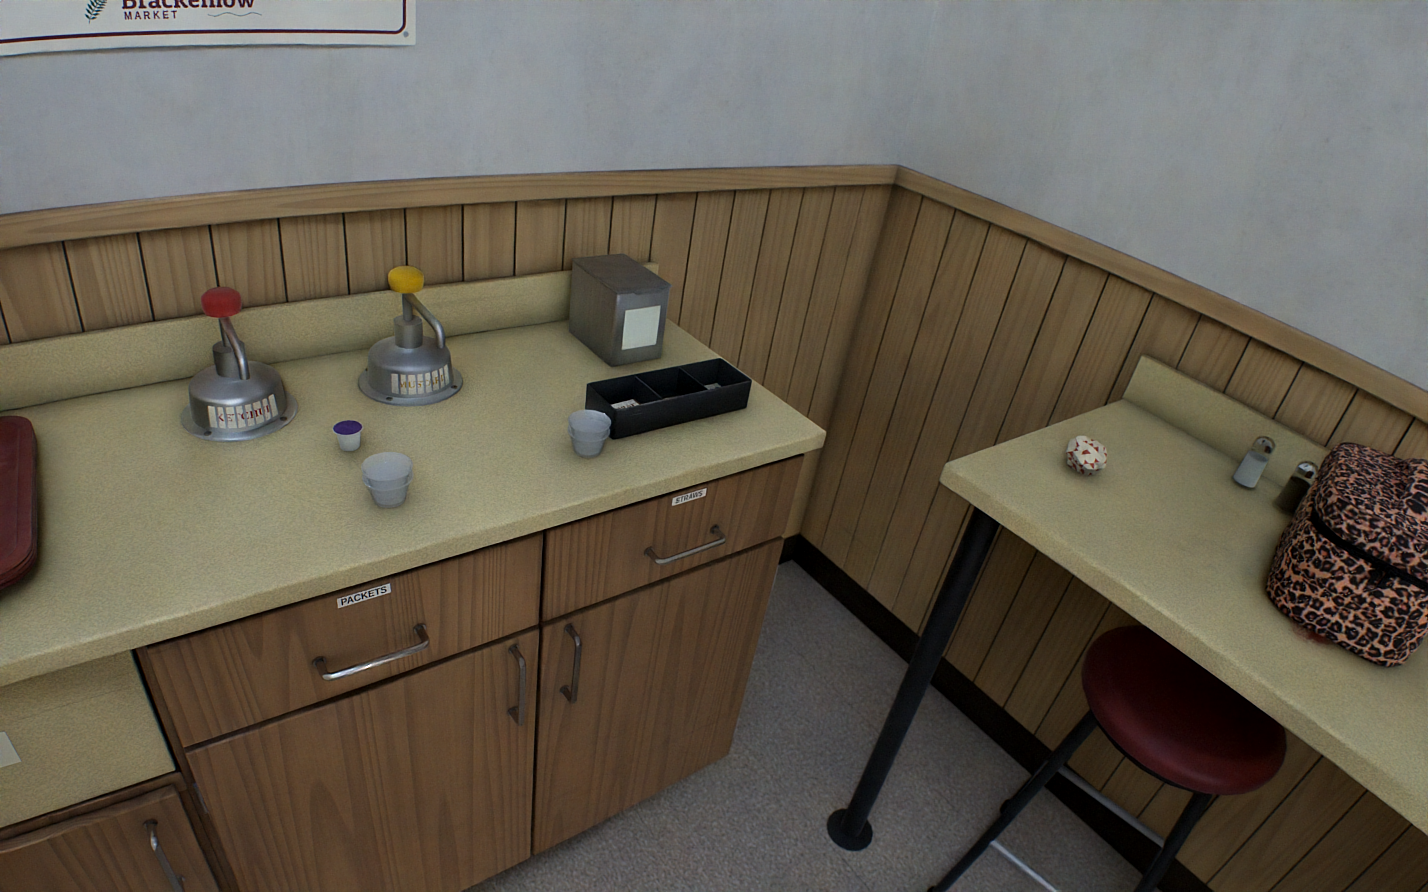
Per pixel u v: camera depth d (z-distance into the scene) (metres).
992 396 1.715
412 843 1.189
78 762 0.802
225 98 0.988
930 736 1.904
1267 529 1.137
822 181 1.650
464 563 0.962
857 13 1.503
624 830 1.597
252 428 1.026
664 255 1.533
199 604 0.773
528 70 1.206
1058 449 1.253
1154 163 1.338
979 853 1.435
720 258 1.619
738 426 1.216
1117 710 1.164
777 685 1.977
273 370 1.068
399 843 1.170
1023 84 1.500
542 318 1.424
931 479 1.901
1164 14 1.257
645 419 1.149
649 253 1.515
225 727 0.877
